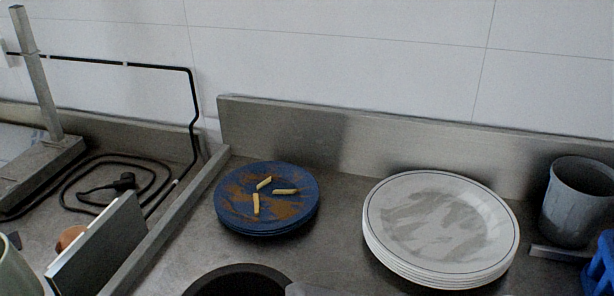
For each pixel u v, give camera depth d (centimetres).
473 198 77.2
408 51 76.2
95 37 97.0
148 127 101.9
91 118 106.9
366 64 80.1
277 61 85.7
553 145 73.7
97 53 99.5
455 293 64.3
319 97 87.2
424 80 78.2
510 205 80.8
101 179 100.5
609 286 57.3
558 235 70.3
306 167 93.8
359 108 85.7
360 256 71.6
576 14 64.2
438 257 66.5
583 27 64.8
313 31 79.8
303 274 68.7
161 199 88.5
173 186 92.3
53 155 101.5
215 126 100.3
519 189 80.7
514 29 68.4
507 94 74.7
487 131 76.5
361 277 67.8
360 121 83.6
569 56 67.9
